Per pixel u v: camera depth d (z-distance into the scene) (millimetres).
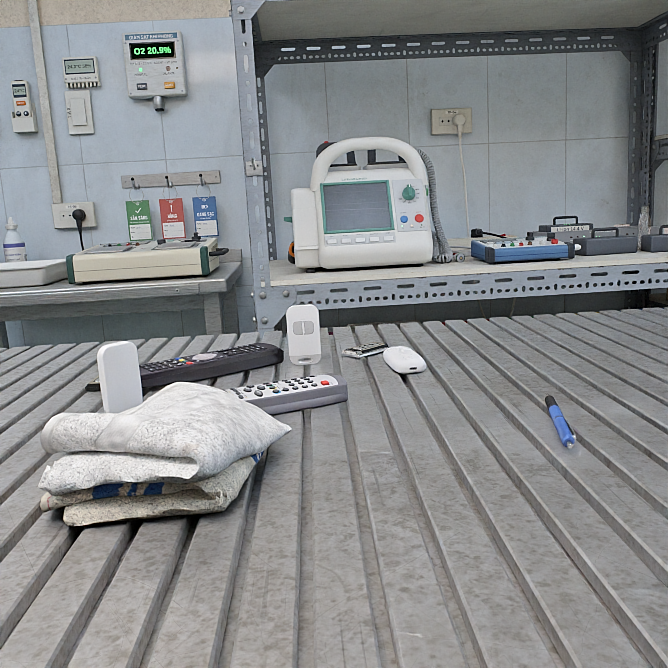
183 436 415
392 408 641
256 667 287
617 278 1495
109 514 426
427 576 350
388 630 327
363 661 287
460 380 727
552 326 1013
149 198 2026
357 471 525
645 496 441
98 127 1977
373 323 1880
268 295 1445
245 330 2124
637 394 642
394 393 691
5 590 358
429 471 487
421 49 1945
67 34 1922
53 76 1941
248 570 366
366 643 299
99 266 1581
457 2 1610
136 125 1983
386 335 996
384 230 1542
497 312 2170
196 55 1957
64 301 1503
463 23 1808
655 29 1906
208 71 1968
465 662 284
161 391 517
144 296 1513
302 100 2002
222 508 431
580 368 748
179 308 1608
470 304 2158
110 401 638
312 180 1580
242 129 1377
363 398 680
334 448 544
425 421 635
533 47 2017
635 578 337
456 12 1697
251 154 1388
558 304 2178
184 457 424
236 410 505
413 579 348
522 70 2028
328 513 429
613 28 1935
